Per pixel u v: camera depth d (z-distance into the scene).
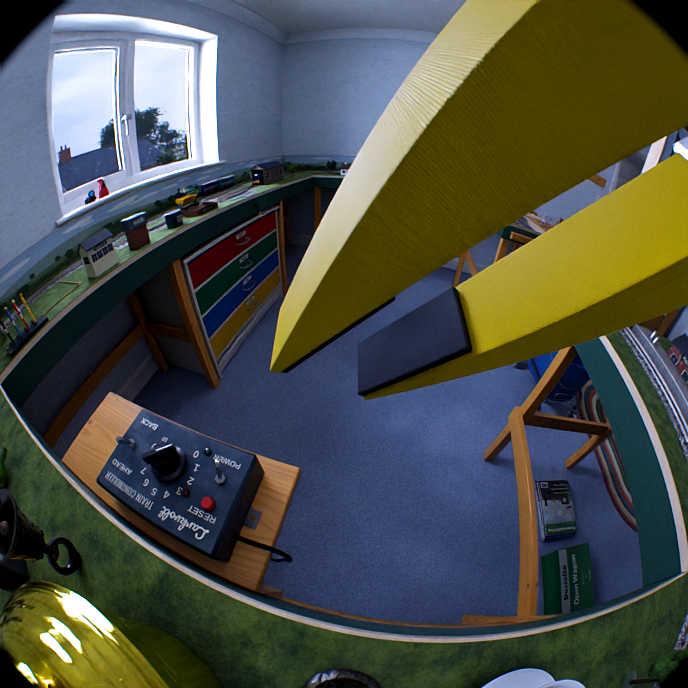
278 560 0.375
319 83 1.688
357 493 1.034
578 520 0.860
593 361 0.522
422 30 1.101
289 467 0.331
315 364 1.561
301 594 0.719
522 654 0.107
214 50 0.873
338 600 0.712
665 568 0.128
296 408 1.331
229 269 1.297
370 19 1.024
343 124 1.954
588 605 0.473
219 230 1.083
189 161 1.369
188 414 1.240
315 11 0.902
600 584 0.585
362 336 1.768
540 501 0.939
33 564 0.094
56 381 0.737
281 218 1.694
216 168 1.448
